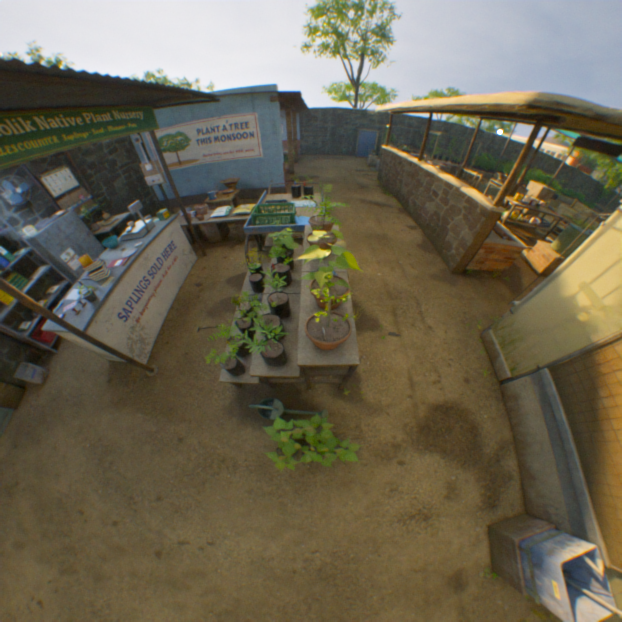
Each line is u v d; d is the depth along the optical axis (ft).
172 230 7.300
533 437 3.721
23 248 4.925
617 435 1.829
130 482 3.615
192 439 4.698
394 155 12.938
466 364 6.103
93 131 2.482
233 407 5.375
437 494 3.678
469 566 2.209
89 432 4.353
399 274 8.762
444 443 4.599
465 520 3.070
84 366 5.808
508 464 3.905
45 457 3.478
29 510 2.327
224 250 9.911
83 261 4.118
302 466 4.392
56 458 3.556
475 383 5.669
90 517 2.687
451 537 2.814
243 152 10.930
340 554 2.776
